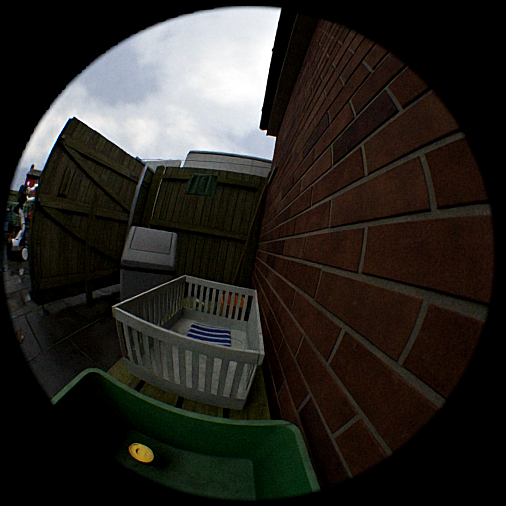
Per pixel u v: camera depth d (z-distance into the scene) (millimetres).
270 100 1128
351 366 134
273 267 749
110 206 1245
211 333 544
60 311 551
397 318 96
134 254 744
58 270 621
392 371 73
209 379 226
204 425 135
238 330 624
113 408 114
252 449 139
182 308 623
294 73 639
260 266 1198
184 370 226
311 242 363
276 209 935
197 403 226
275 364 401
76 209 762
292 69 595
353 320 166
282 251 633
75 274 844
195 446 133
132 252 742
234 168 2152
